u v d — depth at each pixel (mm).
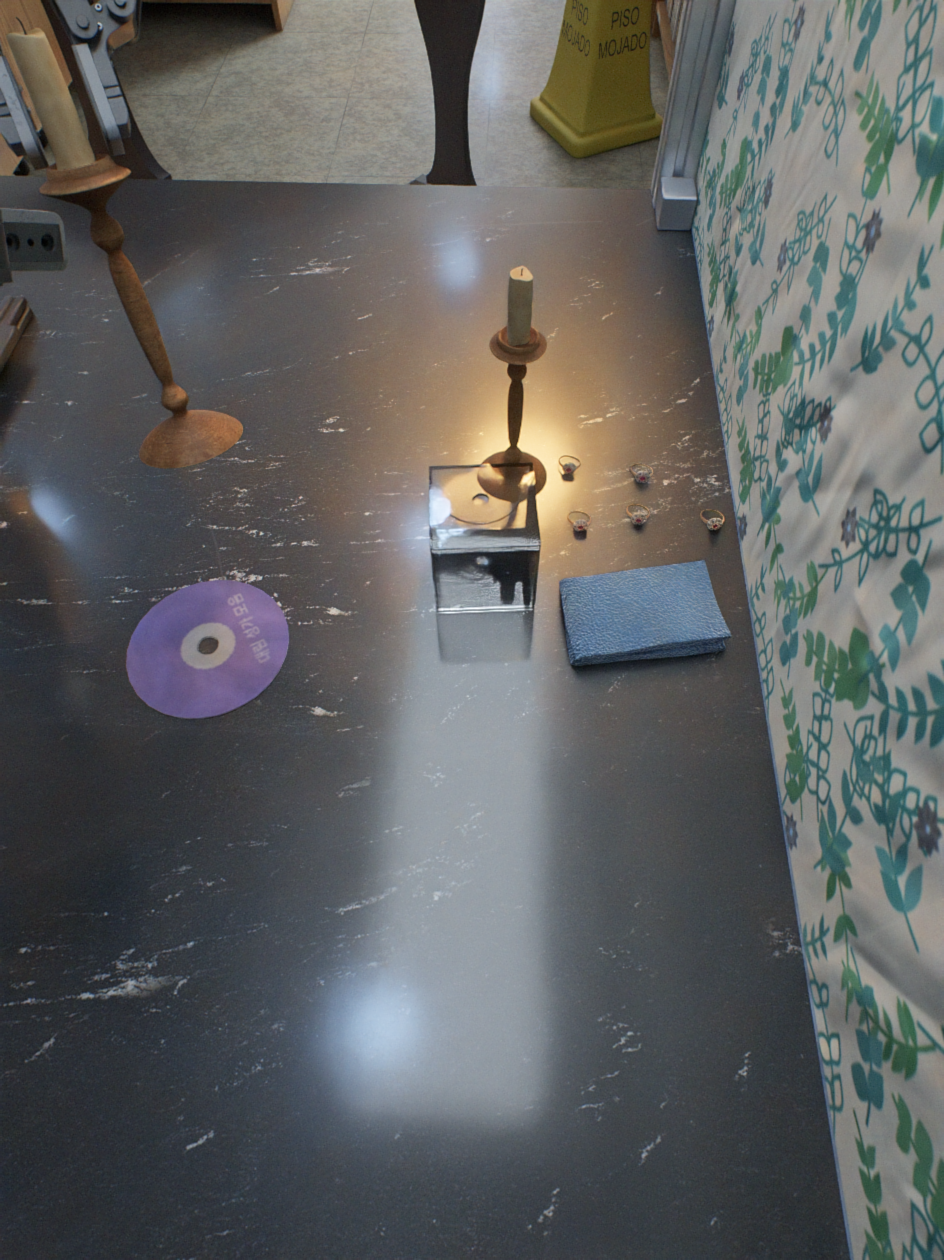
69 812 523
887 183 405
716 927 479
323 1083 439
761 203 615
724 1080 437
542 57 2650
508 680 571
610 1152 420
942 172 352
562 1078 439
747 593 607
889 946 370
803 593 493
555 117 2355
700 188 827
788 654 515
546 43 2703
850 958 409
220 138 2401
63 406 727
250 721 556
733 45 720
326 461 686
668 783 528
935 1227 324
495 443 695
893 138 400
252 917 486
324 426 709
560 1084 437
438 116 1991
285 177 2283
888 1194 362
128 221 881
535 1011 456
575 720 553
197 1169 419
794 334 529
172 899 492
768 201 598
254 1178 416
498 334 556
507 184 2250
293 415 717
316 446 696
